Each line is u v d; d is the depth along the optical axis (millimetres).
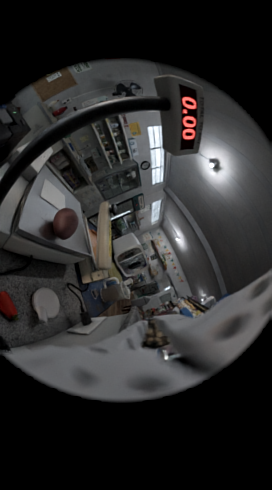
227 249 1285
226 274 1337
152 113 909
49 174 223
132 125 1140
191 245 2933
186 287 4022
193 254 2942
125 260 896
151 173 2341
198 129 58
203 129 624
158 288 7061
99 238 413
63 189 294
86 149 1367
